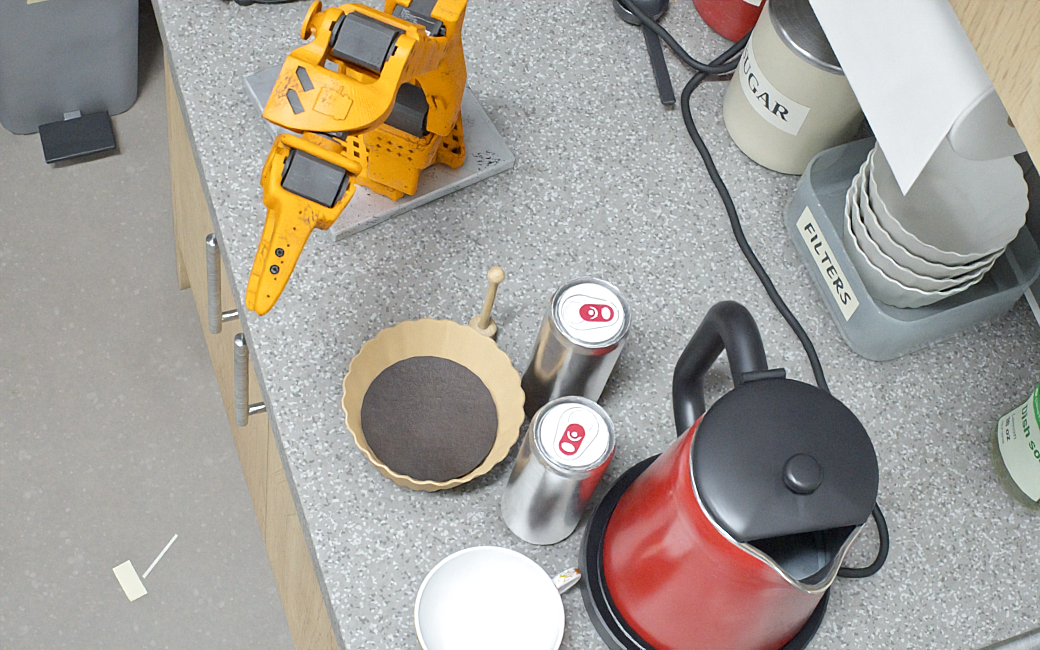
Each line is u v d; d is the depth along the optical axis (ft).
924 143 3.030
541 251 4.326
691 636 3.674
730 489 3.318
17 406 7.061
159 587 6.817
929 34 2.937
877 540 4.112
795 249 4.442
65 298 7.313
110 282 7.379
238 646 6.761
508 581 3.841
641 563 3.644
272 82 4.377
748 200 4.487
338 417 4.046
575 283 3.762
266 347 4.097
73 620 6.699
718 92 4.627
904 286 4.201
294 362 4.091
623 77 4.601
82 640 6.668
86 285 7.355
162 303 7.373
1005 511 4.198
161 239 7.508
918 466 4.218
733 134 4.533
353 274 4.218
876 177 4.253
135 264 7.435
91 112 7.644
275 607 6.857
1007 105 2.622
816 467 3.290
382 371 4.021
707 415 3.395
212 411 7.189
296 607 5.889
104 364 7.206
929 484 4.200
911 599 4.056
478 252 4.297
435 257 4.273
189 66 4.415
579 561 3.951
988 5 2.602
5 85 7.217
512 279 4.278
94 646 6.666
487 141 4.393
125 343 7.264
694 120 4.574
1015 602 4.092
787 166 4.495
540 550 3.975
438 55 3.501
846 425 3.419
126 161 7.654
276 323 4.129
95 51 7.201
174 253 7.487
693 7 4.745
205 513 6.986
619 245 4.367
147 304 7.360
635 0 4.716
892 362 4.338
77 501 6.921
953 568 4.109
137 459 7.043
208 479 7.053
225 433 7.155
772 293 4.348
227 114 4.367
